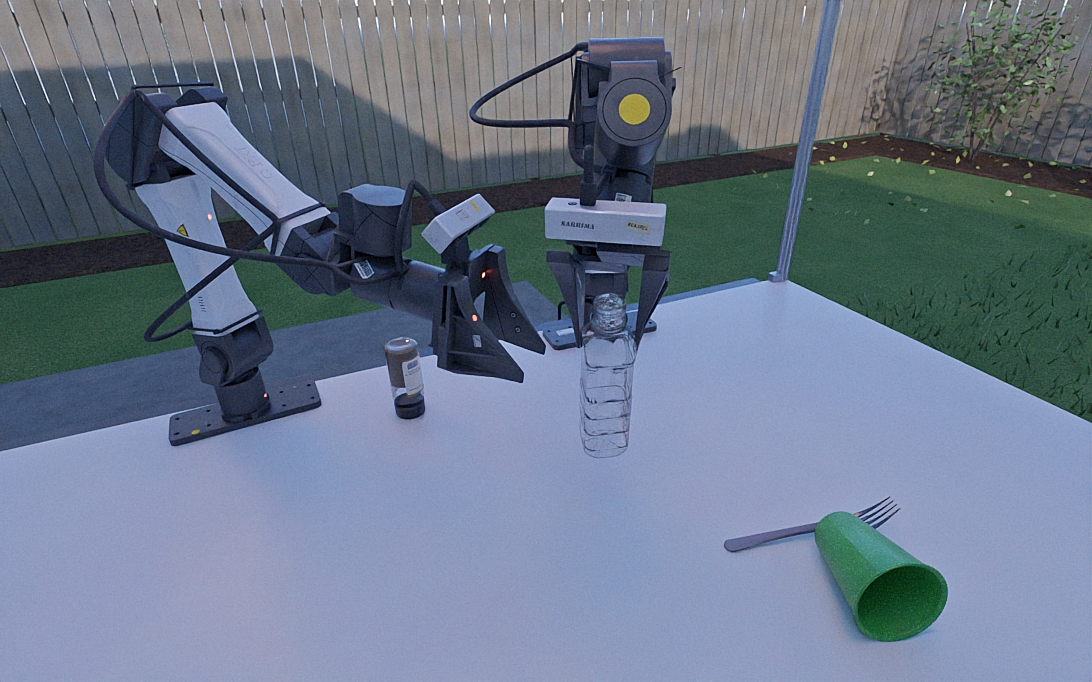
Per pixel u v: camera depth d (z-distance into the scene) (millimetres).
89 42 4337
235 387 815
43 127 4436
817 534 606
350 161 5430
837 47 7146
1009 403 847
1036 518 657
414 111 5471
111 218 4856
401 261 582
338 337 3038
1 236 4611
